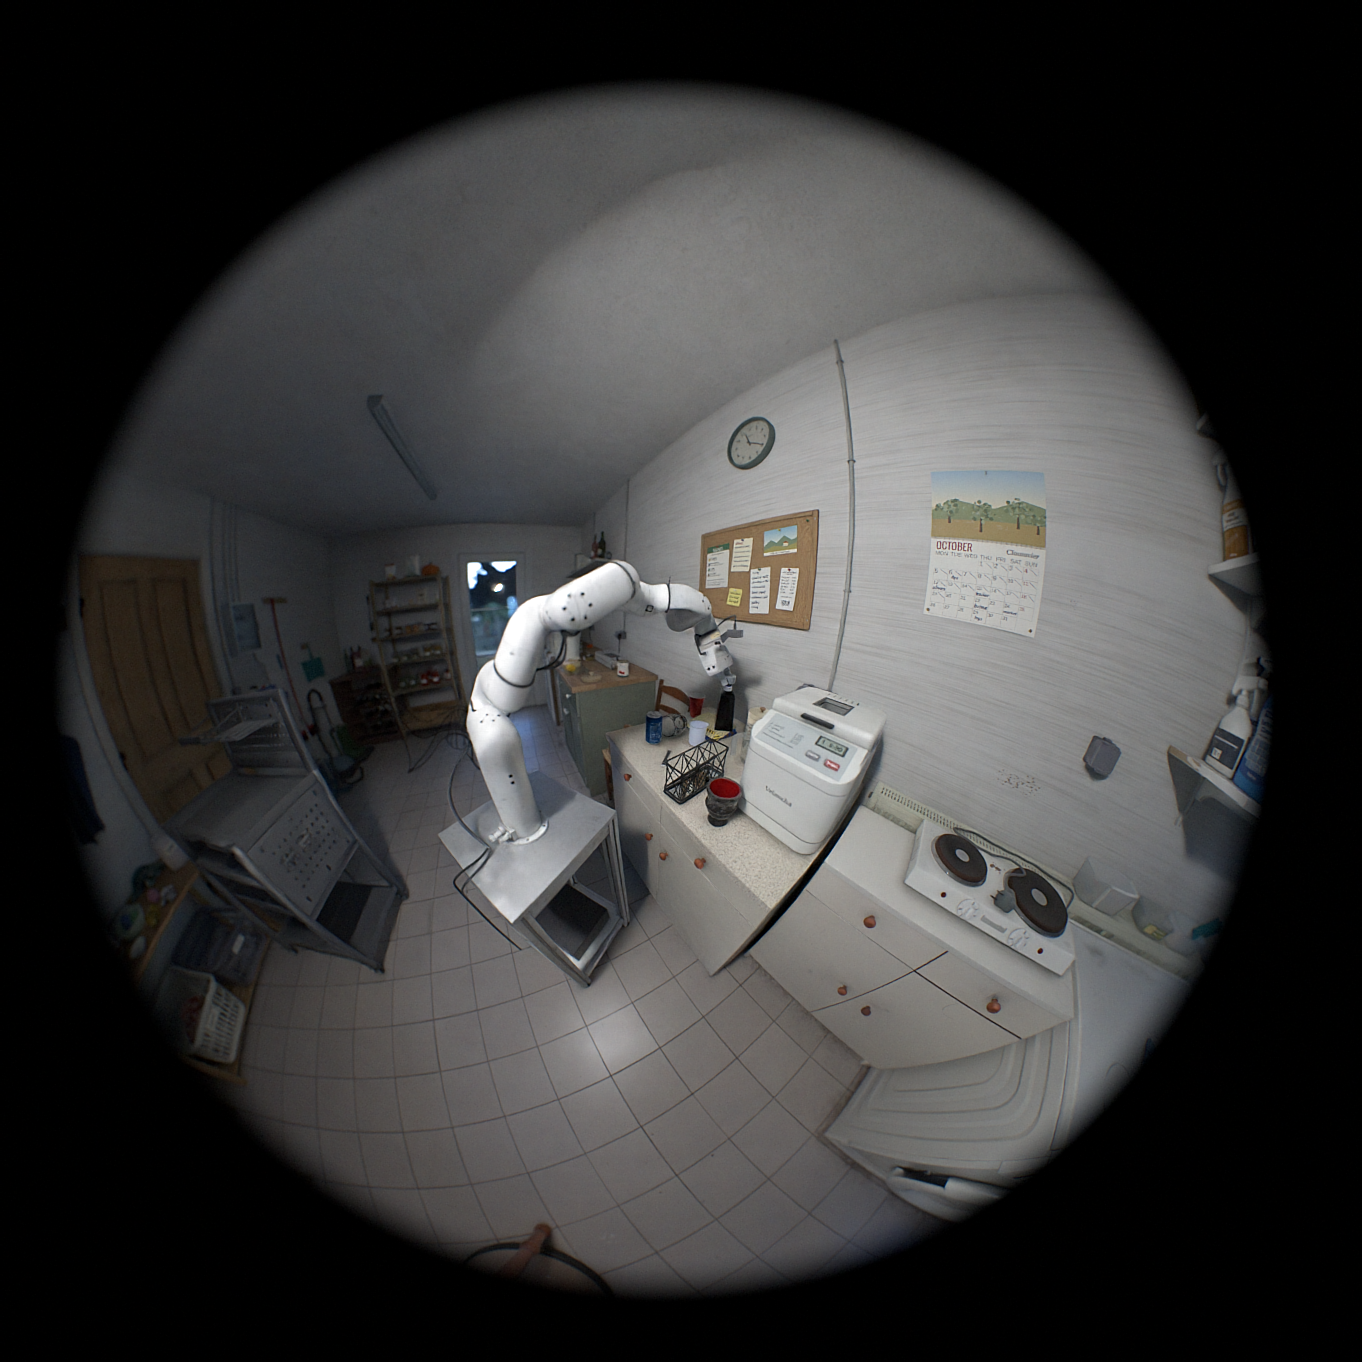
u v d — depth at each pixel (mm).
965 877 225
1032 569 189
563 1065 279
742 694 1096
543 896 369
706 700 1317
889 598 528
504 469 1236
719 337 399
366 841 850
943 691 436
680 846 626
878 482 447
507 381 522
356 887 519
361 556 1444
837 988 341
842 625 656
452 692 2541
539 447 1074
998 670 306
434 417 565
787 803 457
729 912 468
